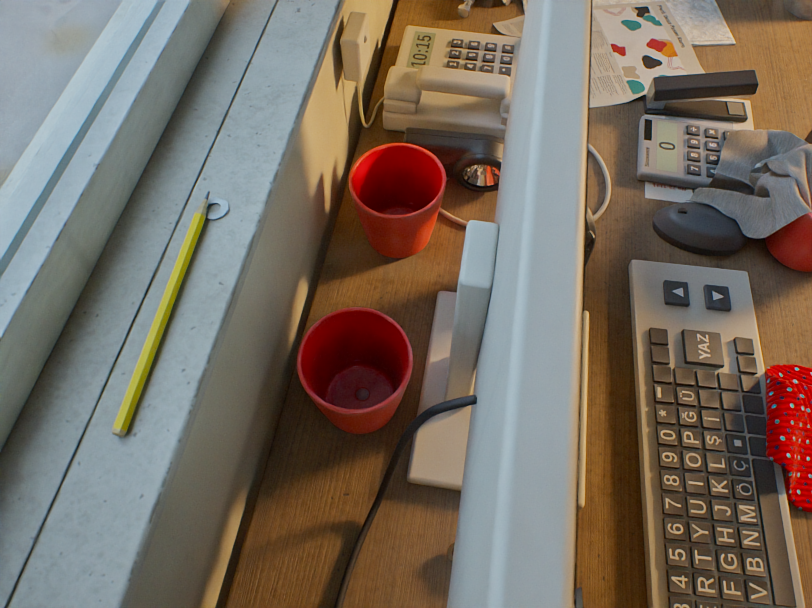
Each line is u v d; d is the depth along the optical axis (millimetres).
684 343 691
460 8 998
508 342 247
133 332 359
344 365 682
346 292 745
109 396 339
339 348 657
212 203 406
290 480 632
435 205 697
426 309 734
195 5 458
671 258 775
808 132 889
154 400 338
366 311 621
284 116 449
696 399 663
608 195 818
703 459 631
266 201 411
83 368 348
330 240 785
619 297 746
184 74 456
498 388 265
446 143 771
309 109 652
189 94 460
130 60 417
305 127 647
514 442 211
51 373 346
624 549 601
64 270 352
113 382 343
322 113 705
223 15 507
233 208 406
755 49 980
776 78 946
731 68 957
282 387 700
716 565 580
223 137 438
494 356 325
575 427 215
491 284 467
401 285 751
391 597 578
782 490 616
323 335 627
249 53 484
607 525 613
